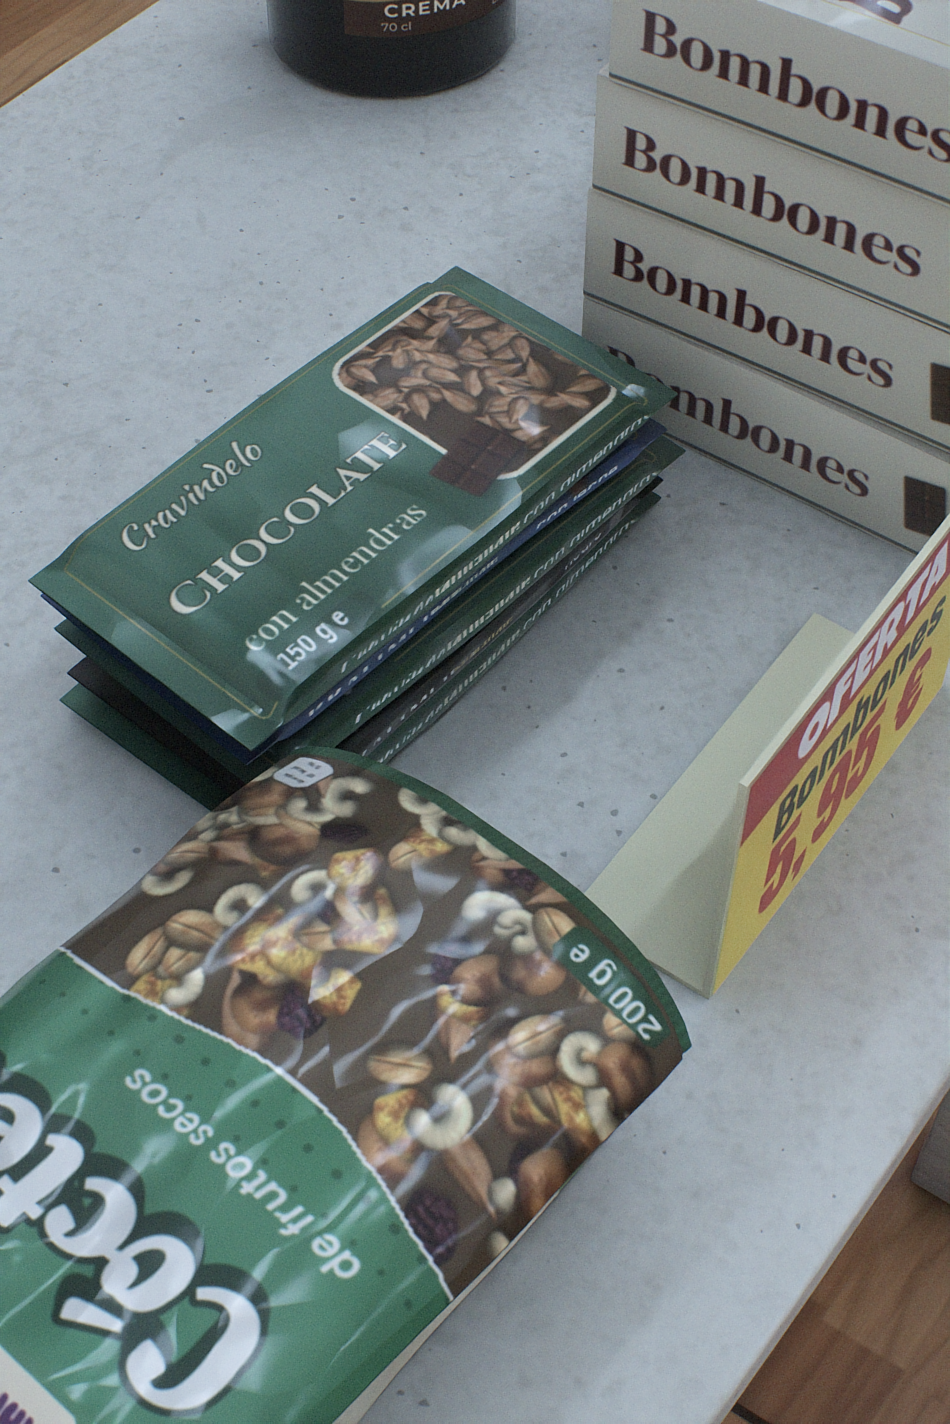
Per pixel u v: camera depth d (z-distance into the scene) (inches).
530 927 17.22
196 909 17.23
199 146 27.95
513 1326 17.64
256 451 21.05
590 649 22.38
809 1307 44.79
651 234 22.27
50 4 76.62
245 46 29.50
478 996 16.74
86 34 75.20
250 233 26.74
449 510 20.54
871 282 20.98
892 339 21.37
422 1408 17.16
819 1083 19.14
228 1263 15.35
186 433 24.41
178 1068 16.24
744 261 21.79
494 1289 17.86
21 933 20.11
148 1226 15.57
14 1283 15.32
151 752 21.16
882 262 20.72
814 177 20.44
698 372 23.29
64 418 24.58
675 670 22.20
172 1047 16.36
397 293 25.98
